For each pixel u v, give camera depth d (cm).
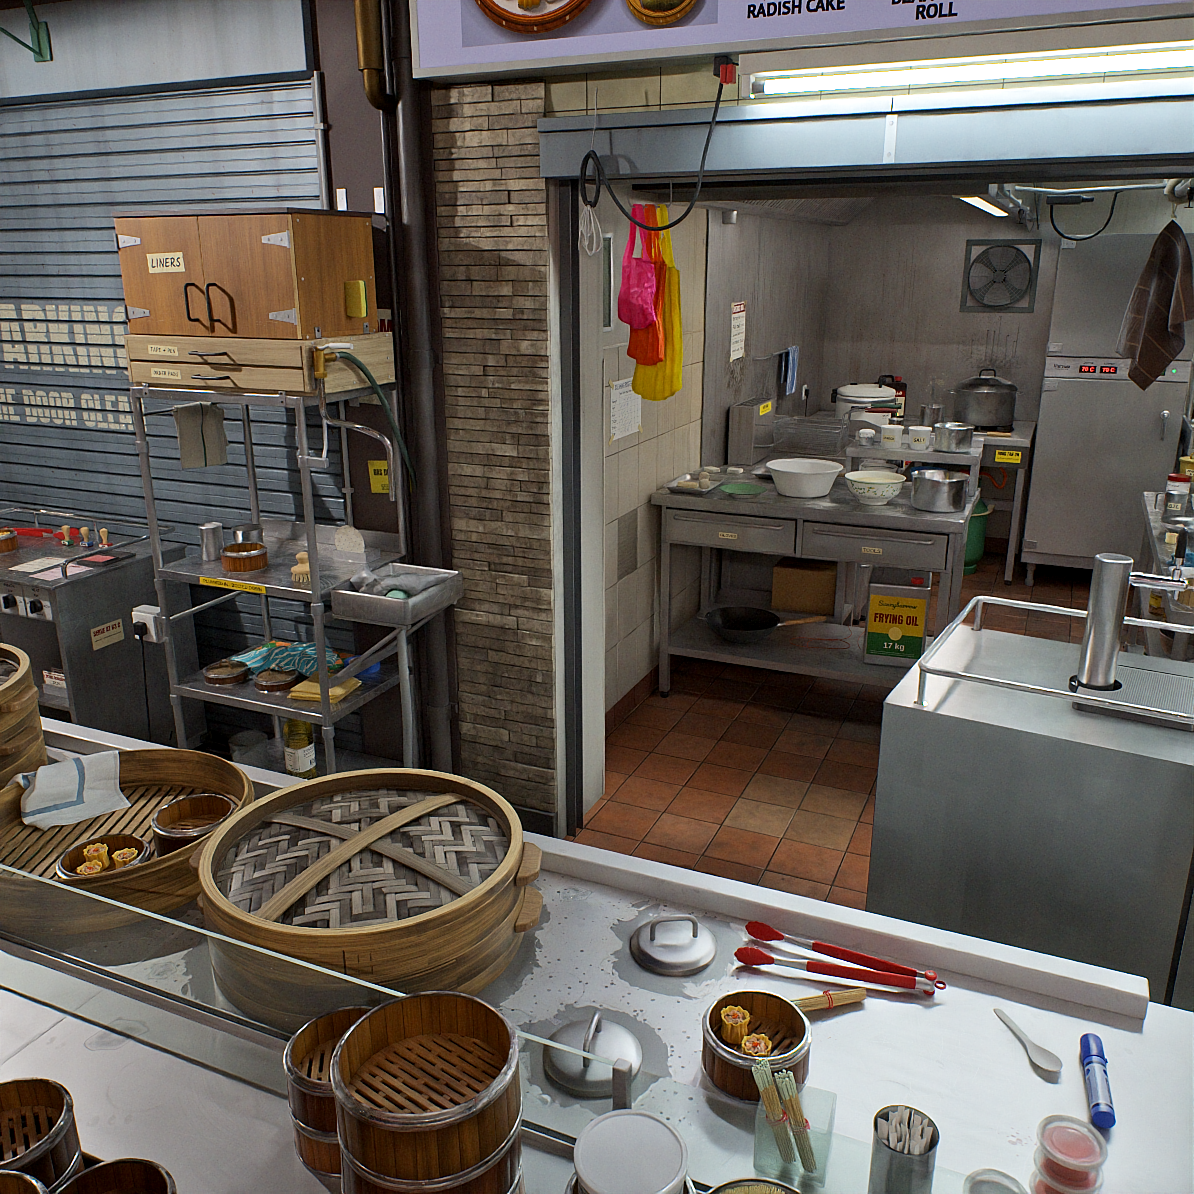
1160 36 205.4
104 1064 129.1
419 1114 94.4
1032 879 219.4
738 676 474.0
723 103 253.8
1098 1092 121.2
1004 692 230.9
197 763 192.4
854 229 652.2
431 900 139.5
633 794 369.4
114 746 206.1
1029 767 213.5
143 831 178.6
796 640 449.2
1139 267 532.4
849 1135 118.3
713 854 331.9
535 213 279.7
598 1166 100.4
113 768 191.3
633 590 422.4
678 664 488.4
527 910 150.0
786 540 406.5
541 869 170.2
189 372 283.2
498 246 285.9
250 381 275.6
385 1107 102.0
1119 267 536.0
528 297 287.2
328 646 348.6
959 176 328.7
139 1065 128.9
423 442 305.4
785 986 142.6
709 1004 139.2
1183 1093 124.2
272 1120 120.6
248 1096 124.1
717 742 409.8
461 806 164.4
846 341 672.8
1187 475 425.0
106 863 162.7
